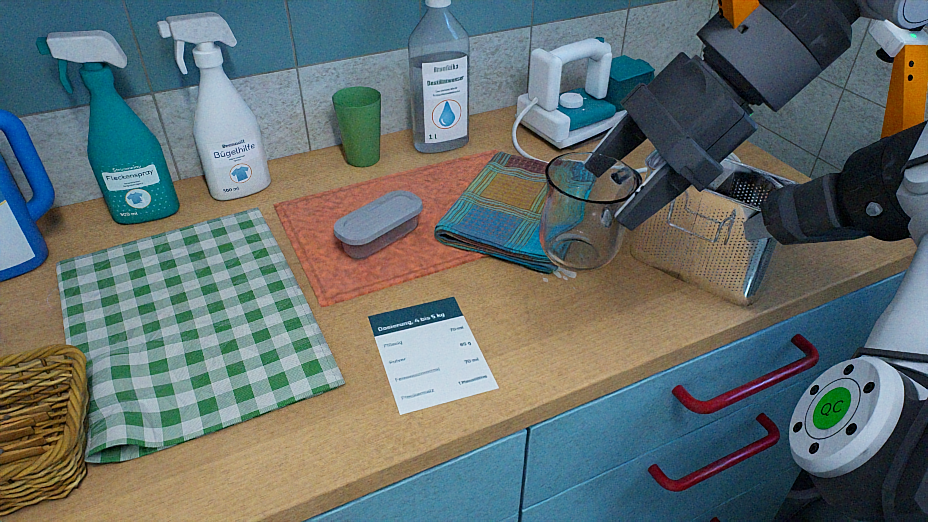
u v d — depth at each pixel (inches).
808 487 60.16
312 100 39.88
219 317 29.63
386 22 39.12
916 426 13.03
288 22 36.68
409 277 31.89
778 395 36.62
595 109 42.02
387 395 26.49
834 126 51.55
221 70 33.54
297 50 37.74
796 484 61.94
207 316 29.68
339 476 23.64
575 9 44.45
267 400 26.02
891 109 22.07
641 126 21.09
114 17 32.78
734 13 18.57
